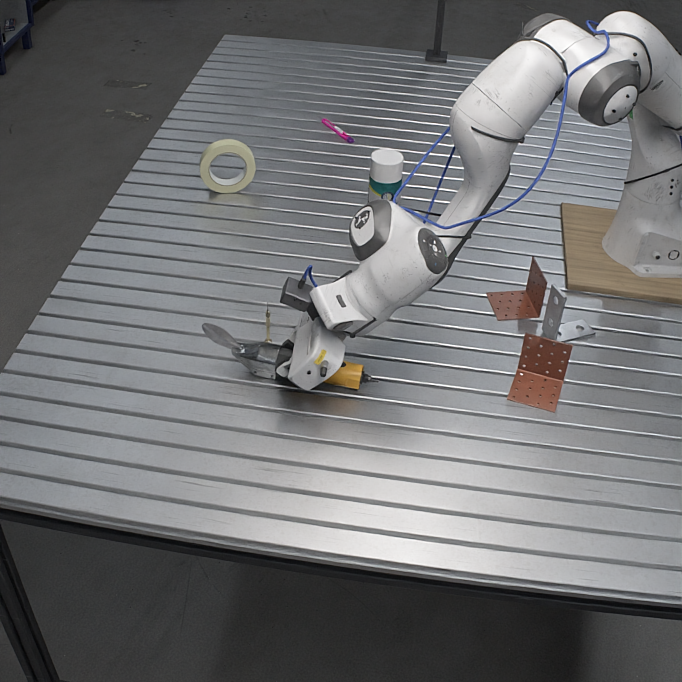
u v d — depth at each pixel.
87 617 2.103
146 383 1.459
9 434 1.361
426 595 2.188
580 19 5.272
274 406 1.429
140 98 4.213
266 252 1.747
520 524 1.262
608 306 1.651
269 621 2.119
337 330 1.406
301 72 2.390
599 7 5.474
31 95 4.240
